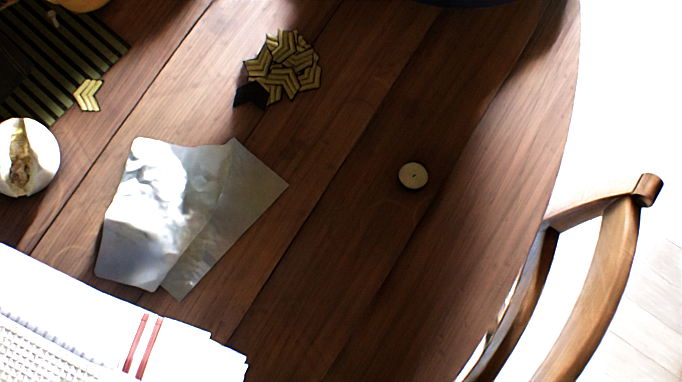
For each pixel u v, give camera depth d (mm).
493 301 1223
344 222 1251
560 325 1984
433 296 1223
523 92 1314
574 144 2111
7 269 1107
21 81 1296
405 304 1219
